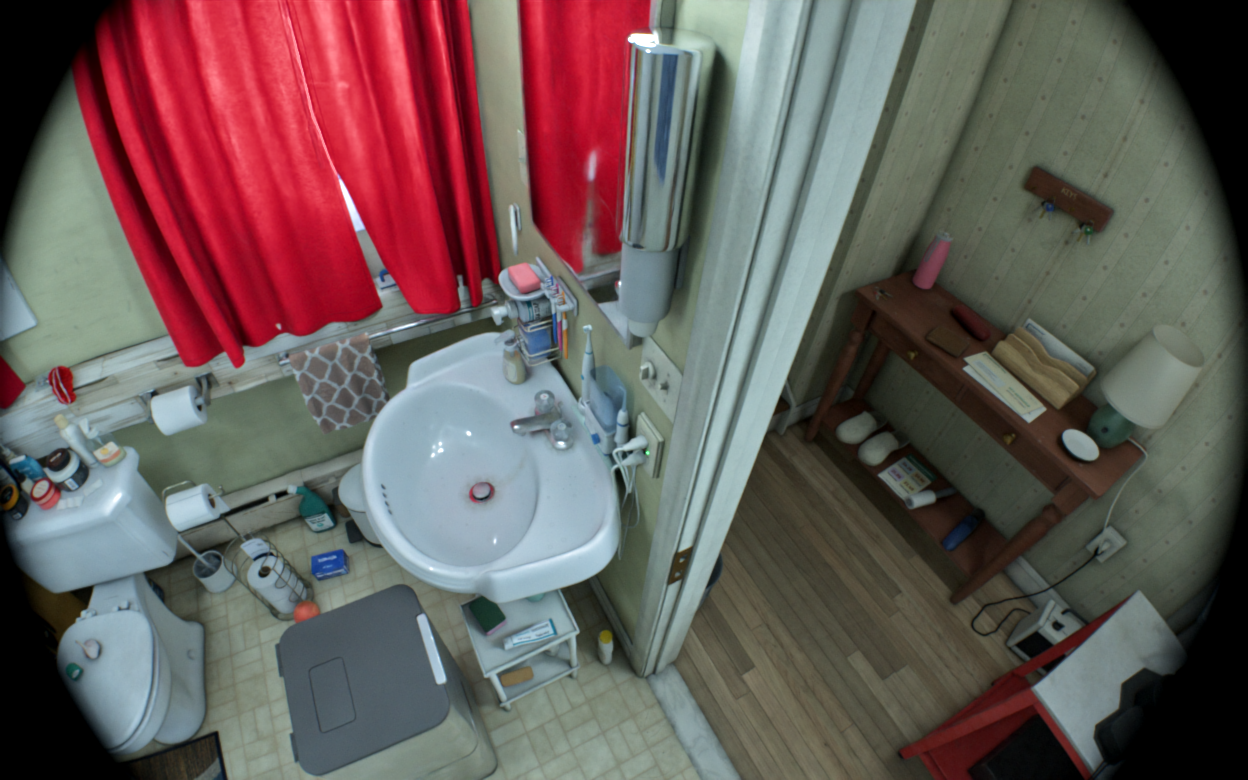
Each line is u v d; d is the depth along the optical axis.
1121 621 1.126
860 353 2.335
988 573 1.696
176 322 1.252
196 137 1.063
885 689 1.678
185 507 1.305
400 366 1.845
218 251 1.196
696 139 0.554
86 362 1.288
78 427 1.192
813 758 1.535
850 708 1.637
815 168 0.515
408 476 1.343
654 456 0.975
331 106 1.132
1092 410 1.487
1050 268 1.529
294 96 1.099
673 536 1.026
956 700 1.649
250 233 1.235
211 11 0.918
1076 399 1.516
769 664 1.732
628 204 0.606
